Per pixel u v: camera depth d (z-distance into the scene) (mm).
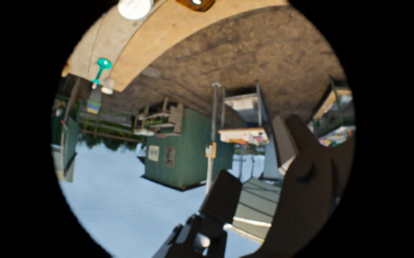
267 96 2154
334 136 1155
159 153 3590
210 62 1456
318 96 1591
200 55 1333
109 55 376
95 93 1638
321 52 696
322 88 1315
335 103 1174
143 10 153
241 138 1853
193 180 3242
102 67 405
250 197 2570
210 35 1000
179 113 2971
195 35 1012
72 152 1834
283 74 1390
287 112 2746
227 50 1197
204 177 3704
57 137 1683
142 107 3499
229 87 2061
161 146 3586
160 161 3491
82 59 324
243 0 172
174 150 3165
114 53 373
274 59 1163
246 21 749
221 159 4636
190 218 54
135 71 542
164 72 1726
